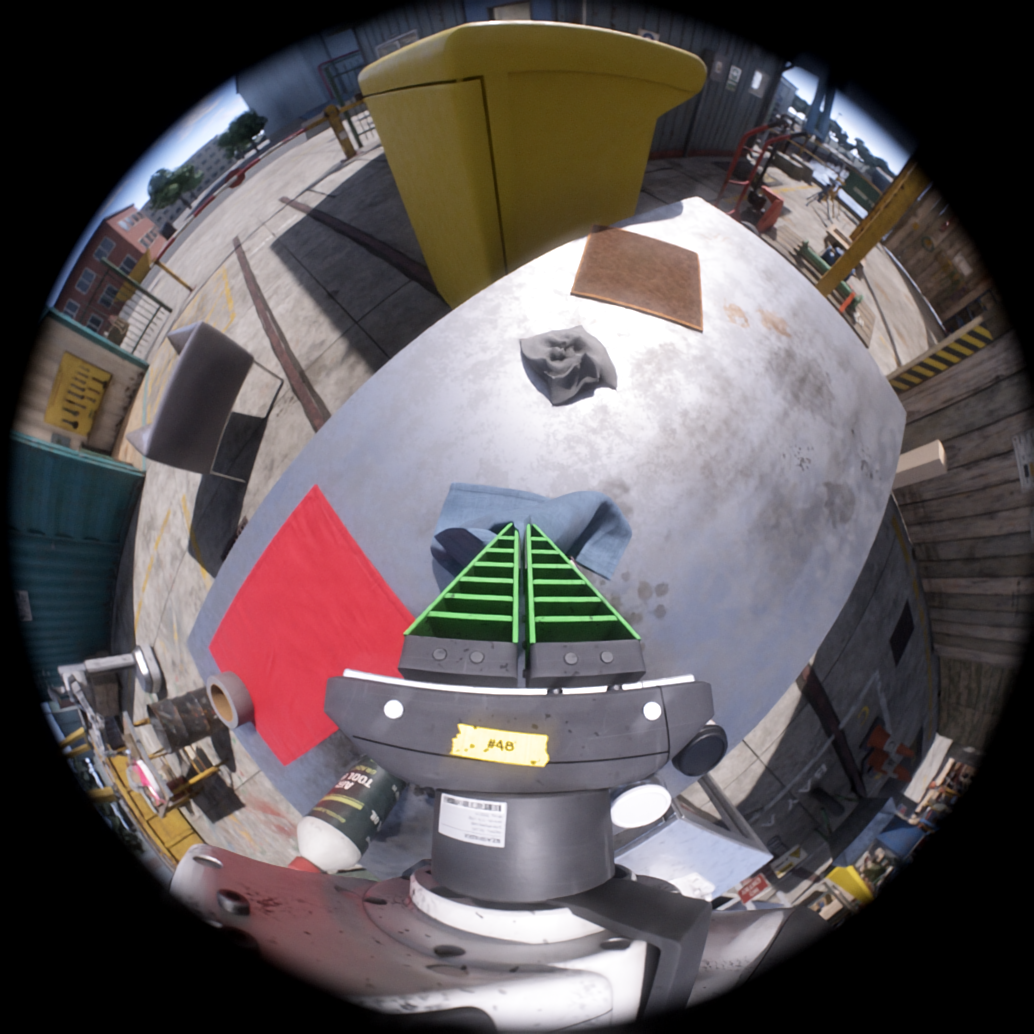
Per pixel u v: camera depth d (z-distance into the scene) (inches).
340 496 14.93
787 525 13.40
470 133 10.67
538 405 14.90
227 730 45.23
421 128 12.00
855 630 40.82
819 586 12.77
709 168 63.07
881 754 28.20
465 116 9.00
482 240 22.43
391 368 15.74
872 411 13.75
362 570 14.33
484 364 15.37
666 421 14.47
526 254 26.87
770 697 12.18
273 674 13.82
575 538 9.44
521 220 21.96
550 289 15.87
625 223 16.66
